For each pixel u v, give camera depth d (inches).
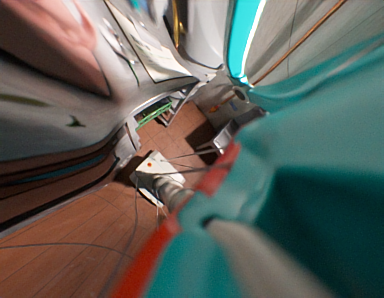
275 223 2.51
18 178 7.88
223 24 16.39
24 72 7.31
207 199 4.36
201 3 13.86
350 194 2.31
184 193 12.13
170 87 13.64
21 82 7.14
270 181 3.10
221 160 5.89
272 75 22.59
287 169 2.70
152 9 6.01
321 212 2.78
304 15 19.33
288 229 2.86
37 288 24.95
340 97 2.52
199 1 13.81
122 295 2.73
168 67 13.95
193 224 3.53
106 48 9.82
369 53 4.83
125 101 9.81
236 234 2.10
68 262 25.82
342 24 18.81
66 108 7.35
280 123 3.21
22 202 11.03
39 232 24.75
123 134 13.79
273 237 2.22
